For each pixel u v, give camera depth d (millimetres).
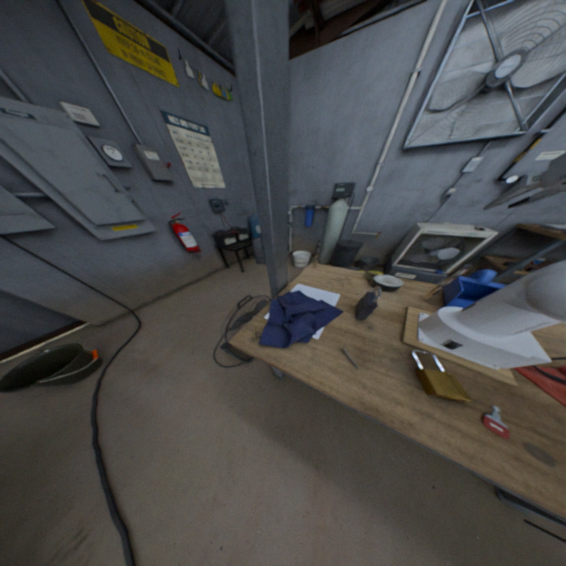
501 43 907
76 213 921
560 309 145
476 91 994
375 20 1000
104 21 804
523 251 1481
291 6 1057
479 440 204
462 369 285
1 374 982
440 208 1515
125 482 599
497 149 1140
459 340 282
